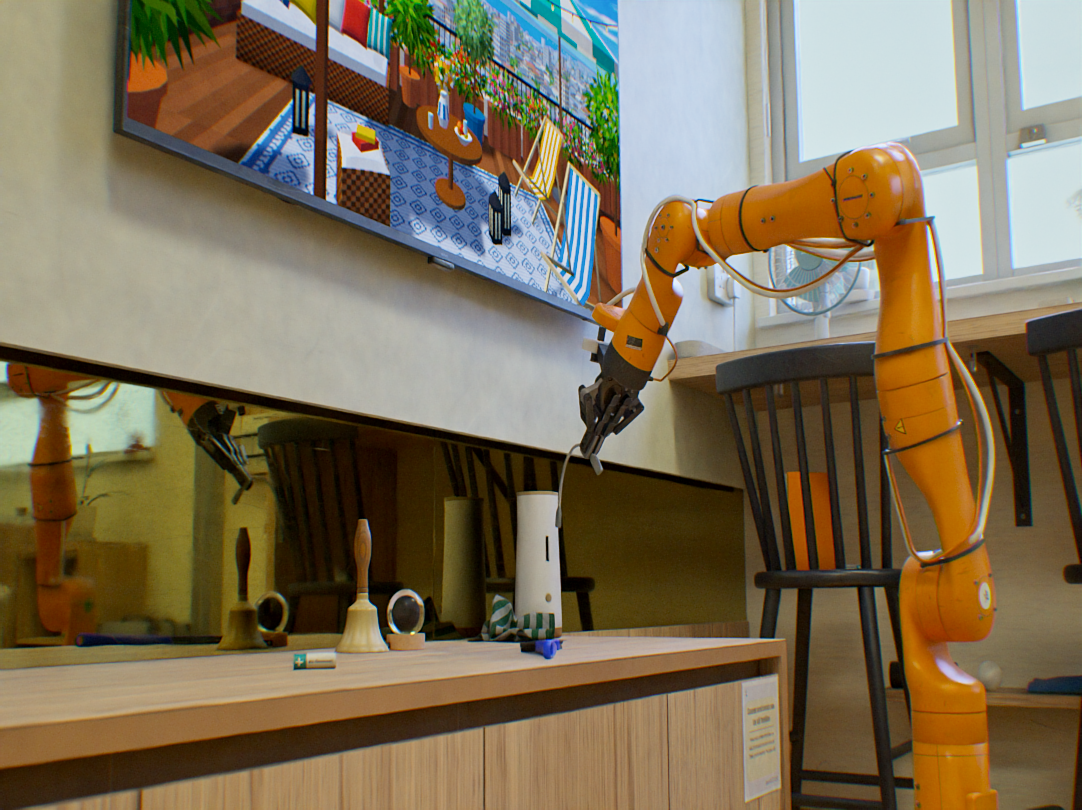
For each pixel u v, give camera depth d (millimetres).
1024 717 2814
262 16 1593
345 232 1807
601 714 1391
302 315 1711
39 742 747
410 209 1852
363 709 1018
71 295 1373
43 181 1351
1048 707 2785
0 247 1298
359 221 1742
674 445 2800
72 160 1387
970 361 2415
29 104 1342
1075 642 2764
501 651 1627
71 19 1399
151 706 844
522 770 1235
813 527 2470
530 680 1253
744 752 1762
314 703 966
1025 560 2846
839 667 3092
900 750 2411
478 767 1167
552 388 2320
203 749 910
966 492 1360
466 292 2082
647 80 2809
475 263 2002
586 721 1359
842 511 3127
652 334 1629
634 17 2770
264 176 1575
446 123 1955
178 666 1353
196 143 1474
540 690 1340
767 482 3261
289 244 1698
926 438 1344
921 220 1355
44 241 1347
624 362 1647
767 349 2650
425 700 1094
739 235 1496
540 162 2216
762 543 2624
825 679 3112
